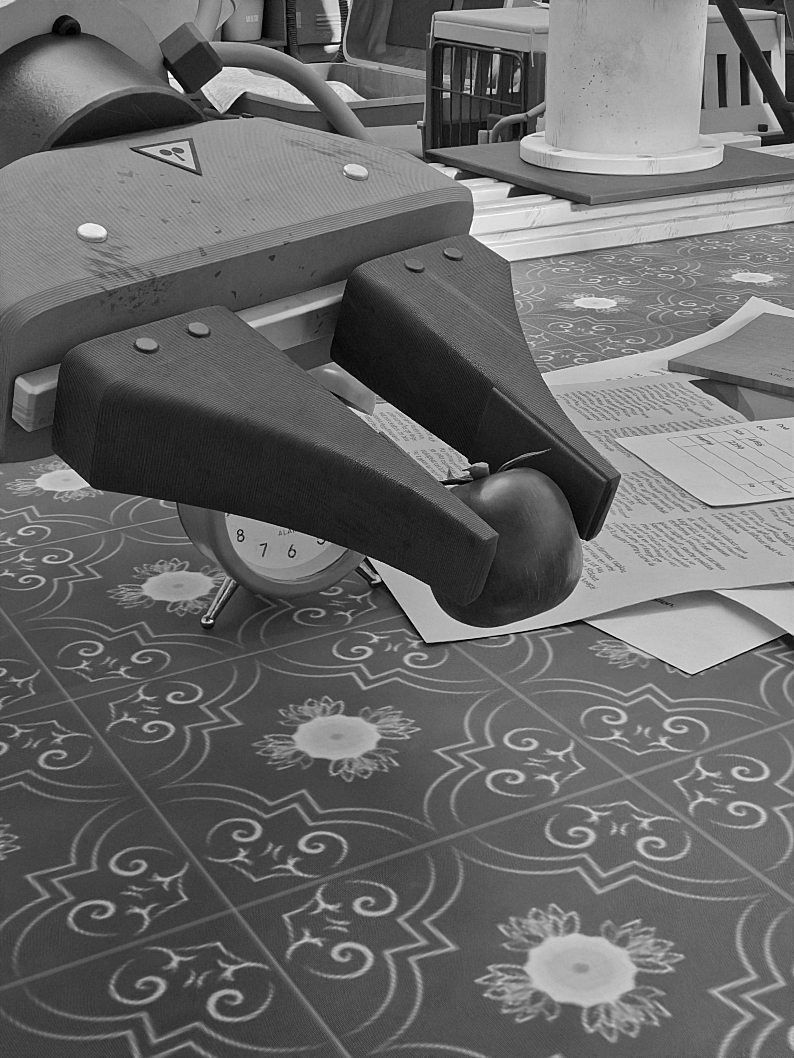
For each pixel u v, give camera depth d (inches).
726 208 37.09
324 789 14.71
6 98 12.96
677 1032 11.62
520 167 37.26
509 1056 11.39
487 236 33.96
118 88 12.92
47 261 11.22
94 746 15.45
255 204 12.60
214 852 13.77
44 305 10.92
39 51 13.21
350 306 12.91
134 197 12.24
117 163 12.61
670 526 20.31
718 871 13.48
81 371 10.88
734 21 77.18
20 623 17.98
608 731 15.68
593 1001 11.94
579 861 13.62
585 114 36.58
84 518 20.90
